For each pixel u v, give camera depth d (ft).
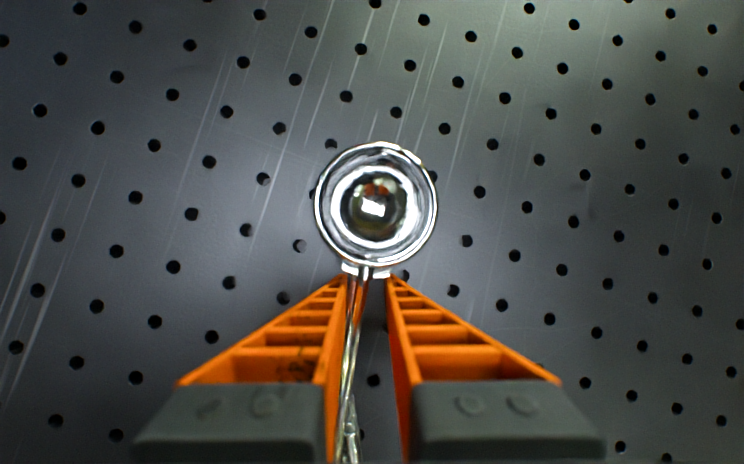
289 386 0.189
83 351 0.432
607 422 0.490
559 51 0.517
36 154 0.441
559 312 0.493
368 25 0.492
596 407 0.490
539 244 0.496
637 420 0.494
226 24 0.473
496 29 0.510
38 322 0.429
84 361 0.432
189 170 0.457
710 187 0.527
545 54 0.515
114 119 0.452
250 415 0.168
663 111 0.527
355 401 0.459
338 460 0.387
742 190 0.532
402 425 0.234
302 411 0.171
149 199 0.450
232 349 0.234
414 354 0.229
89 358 0.432
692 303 0.513
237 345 0.240
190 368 0.443
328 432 0.210
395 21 0.496
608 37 0.526
